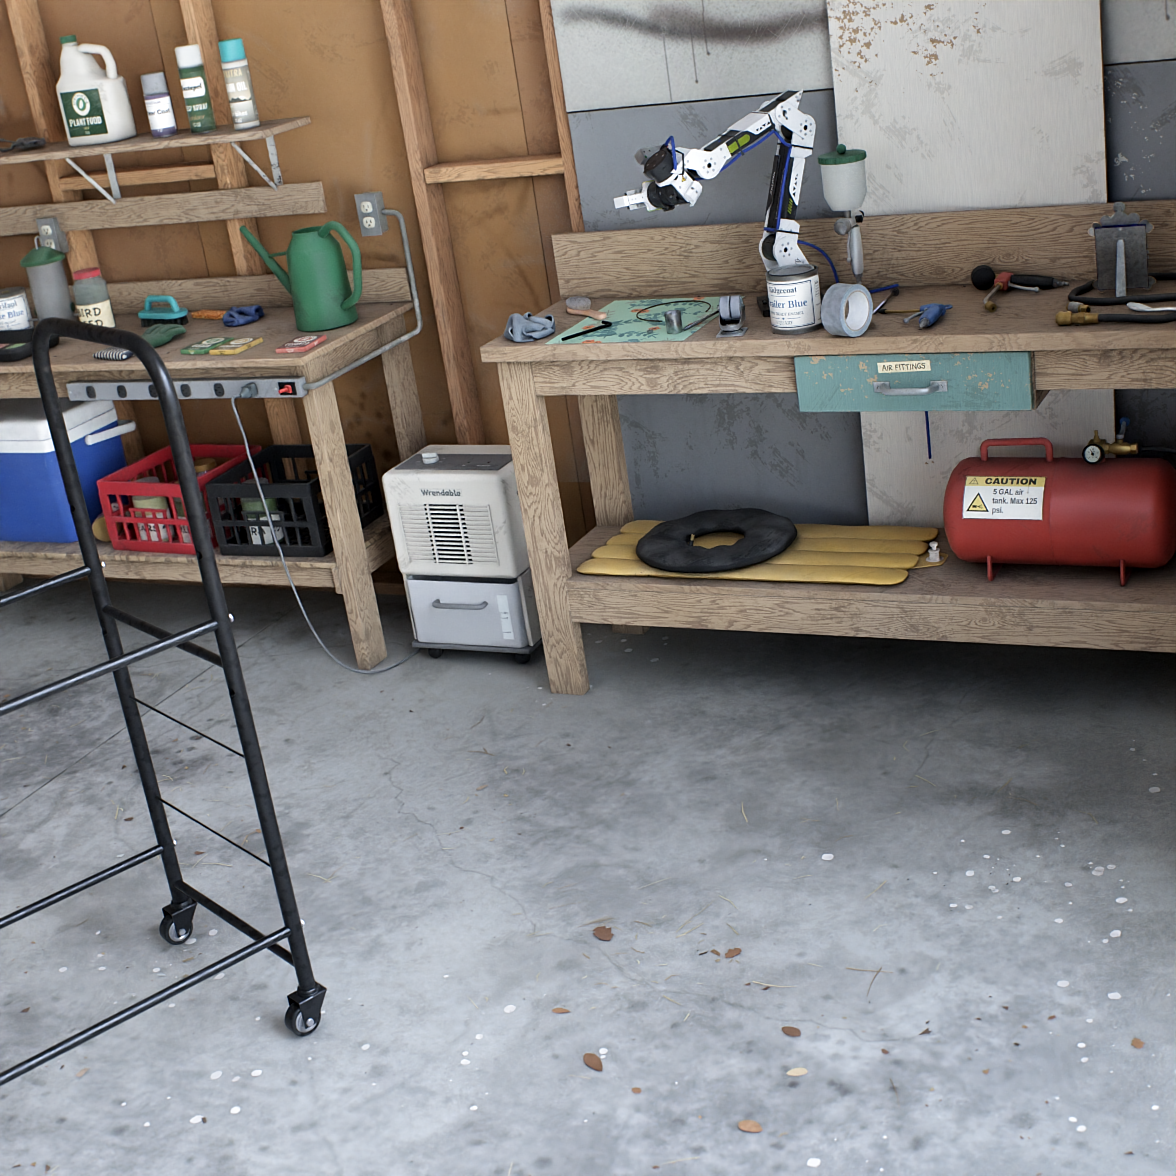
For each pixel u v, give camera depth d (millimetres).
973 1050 2915
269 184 4982
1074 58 3802
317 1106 3031
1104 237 3693
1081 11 3762
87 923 3718
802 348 3772
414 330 4814
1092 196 3886
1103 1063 2836
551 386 4106
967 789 3706
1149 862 3352
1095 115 3824
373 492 4937
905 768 3828
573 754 4118
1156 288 3733
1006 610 3836
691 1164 2759
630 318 4158
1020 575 3929
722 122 4243
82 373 4777
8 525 5224
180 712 4669
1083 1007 2976
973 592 3880
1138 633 3727
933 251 4004
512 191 4667
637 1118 2880
